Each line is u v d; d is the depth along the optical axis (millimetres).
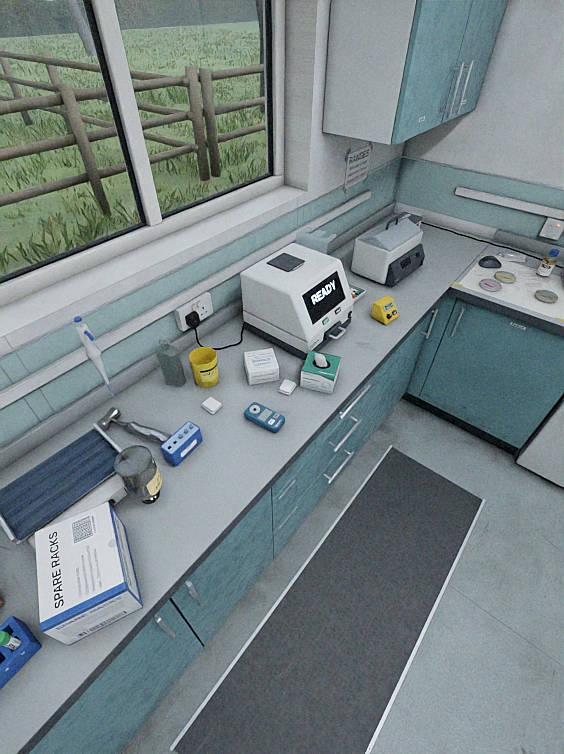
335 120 1436
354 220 2031
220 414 1196
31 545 851
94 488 937
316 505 1930
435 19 1188
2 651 719
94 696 877
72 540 788
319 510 1911
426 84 1329
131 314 1179
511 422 1960
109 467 928
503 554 1761
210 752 1295
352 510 1909
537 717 1362
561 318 1558
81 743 937
